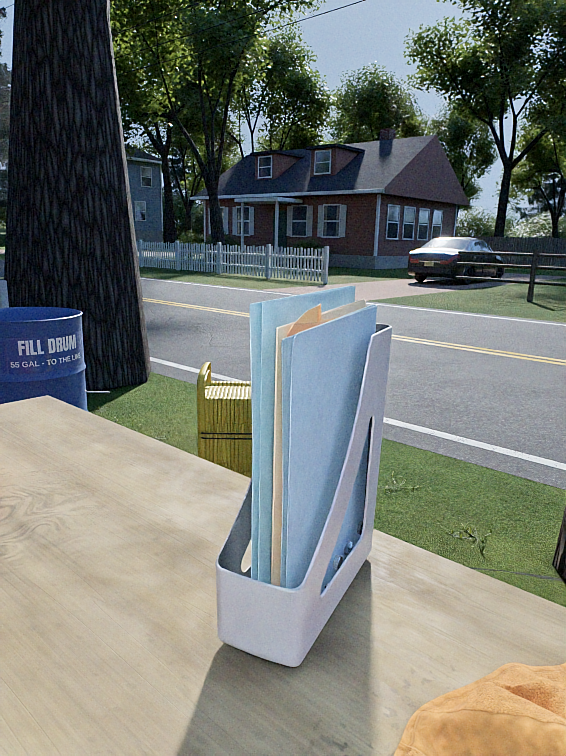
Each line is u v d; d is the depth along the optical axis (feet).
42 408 4.154
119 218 15.621
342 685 1.646
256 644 1.684
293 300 1.629
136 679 1.648
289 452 1.525
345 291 2.024
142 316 17.300
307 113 122.564
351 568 2.058
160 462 3.225
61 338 9.475
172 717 1.521
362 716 1.541
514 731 1.339
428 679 1.677
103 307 15.441
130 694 1.594
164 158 137.072
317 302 1.797
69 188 14.757
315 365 1.613
